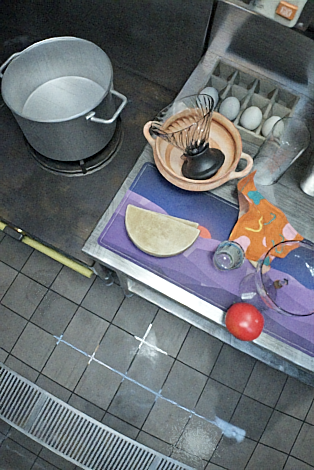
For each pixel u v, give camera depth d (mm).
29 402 1202
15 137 867
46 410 1197
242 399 1253
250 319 508
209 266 597
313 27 608
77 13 835
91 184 835
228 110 656
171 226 558
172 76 897
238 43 709
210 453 1180
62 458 1140
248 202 578
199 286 585
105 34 868
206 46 781
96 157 860
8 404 1191
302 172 675
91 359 1271
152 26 772
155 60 873
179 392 1251
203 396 1250
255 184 660
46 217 800
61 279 1363
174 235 554
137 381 1255
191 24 716
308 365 553
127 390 1242
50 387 1227
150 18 752
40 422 1179
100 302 1343
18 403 1196
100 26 847
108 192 831
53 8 850
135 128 897
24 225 790
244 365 1296
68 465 1133
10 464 1119
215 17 675
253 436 1207
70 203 815
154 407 1228
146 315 1336
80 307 1332
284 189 660
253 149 686
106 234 606
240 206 637
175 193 641
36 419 1182
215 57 764
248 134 675
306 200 655
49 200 814
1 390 1207
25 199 812
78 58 776
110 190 833
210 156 595
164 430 1202
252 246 598
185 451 1179
